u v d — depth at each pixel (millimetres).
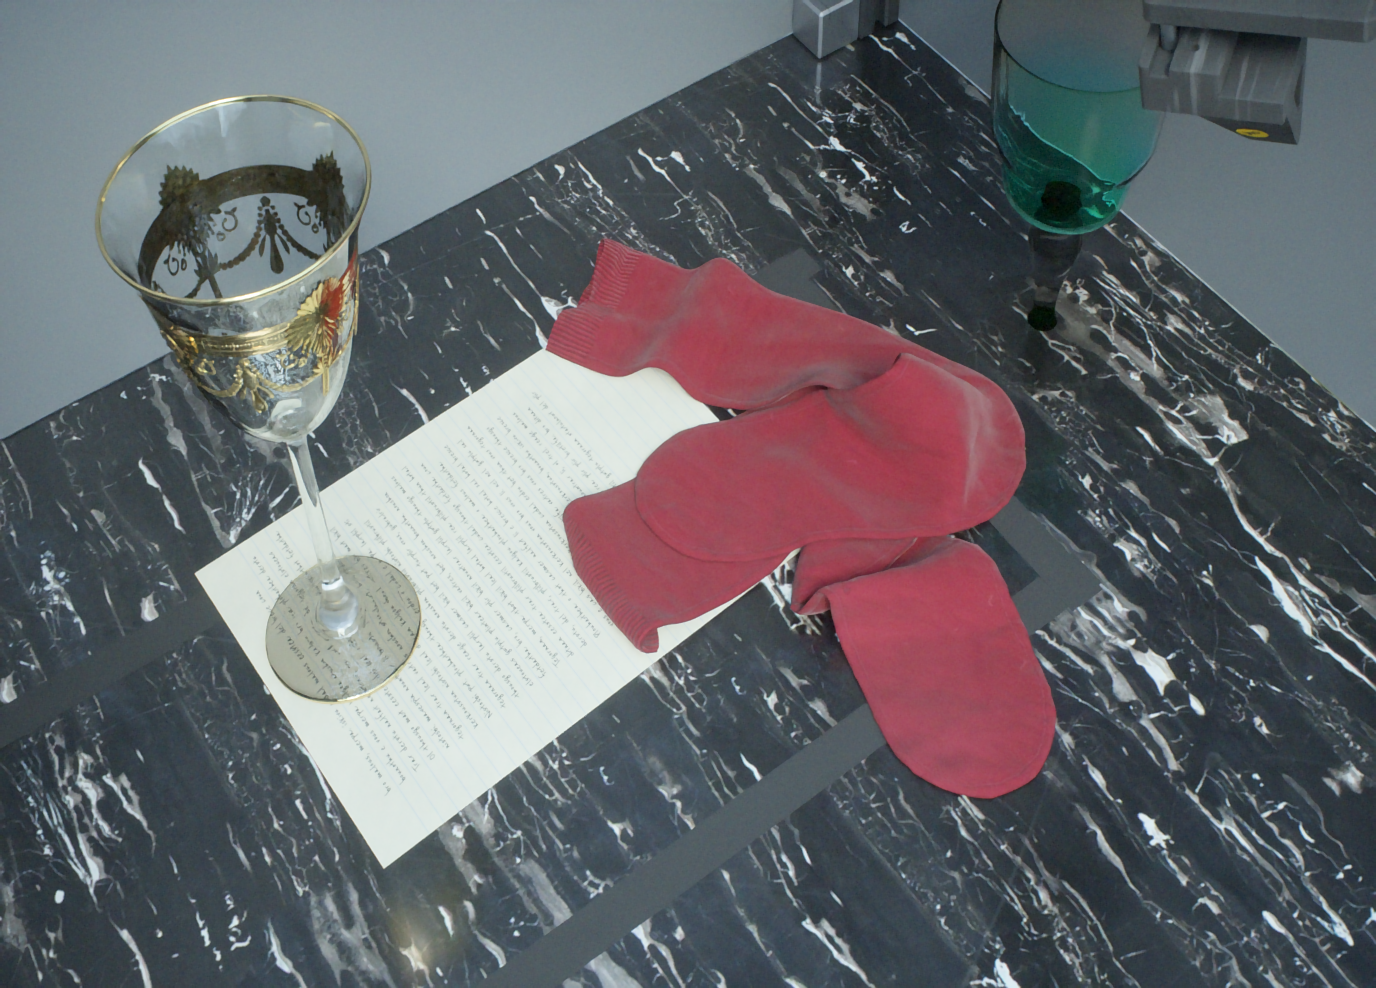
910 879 633
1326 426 764
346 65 788
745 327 809
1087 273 830
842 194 873
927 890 630
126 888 642
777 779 661
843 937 620
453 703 688
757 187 878
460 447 774
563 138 897
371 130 818
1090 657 692
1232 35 503
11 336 759
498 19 827
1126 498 742
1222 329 804
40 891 642
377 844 649
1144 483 747
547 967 616
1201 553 722
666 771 665
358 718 685
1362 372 754
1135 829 643
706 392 786
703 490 747
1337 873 628
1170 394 779
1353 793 649
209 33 735
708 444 763
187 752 678
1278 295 782
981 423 756
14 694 698
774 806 654
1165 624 700
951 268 836
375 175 834
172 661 706
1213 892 625
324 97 790
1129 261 835
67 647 712
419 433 780
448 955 620
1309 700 675
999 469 750
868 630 697
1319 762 658
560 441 774
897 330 811
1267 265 781
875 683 685
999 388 783
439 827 653
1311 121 724
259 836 654
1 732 687
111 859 649
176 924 632
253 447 779
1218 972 606
